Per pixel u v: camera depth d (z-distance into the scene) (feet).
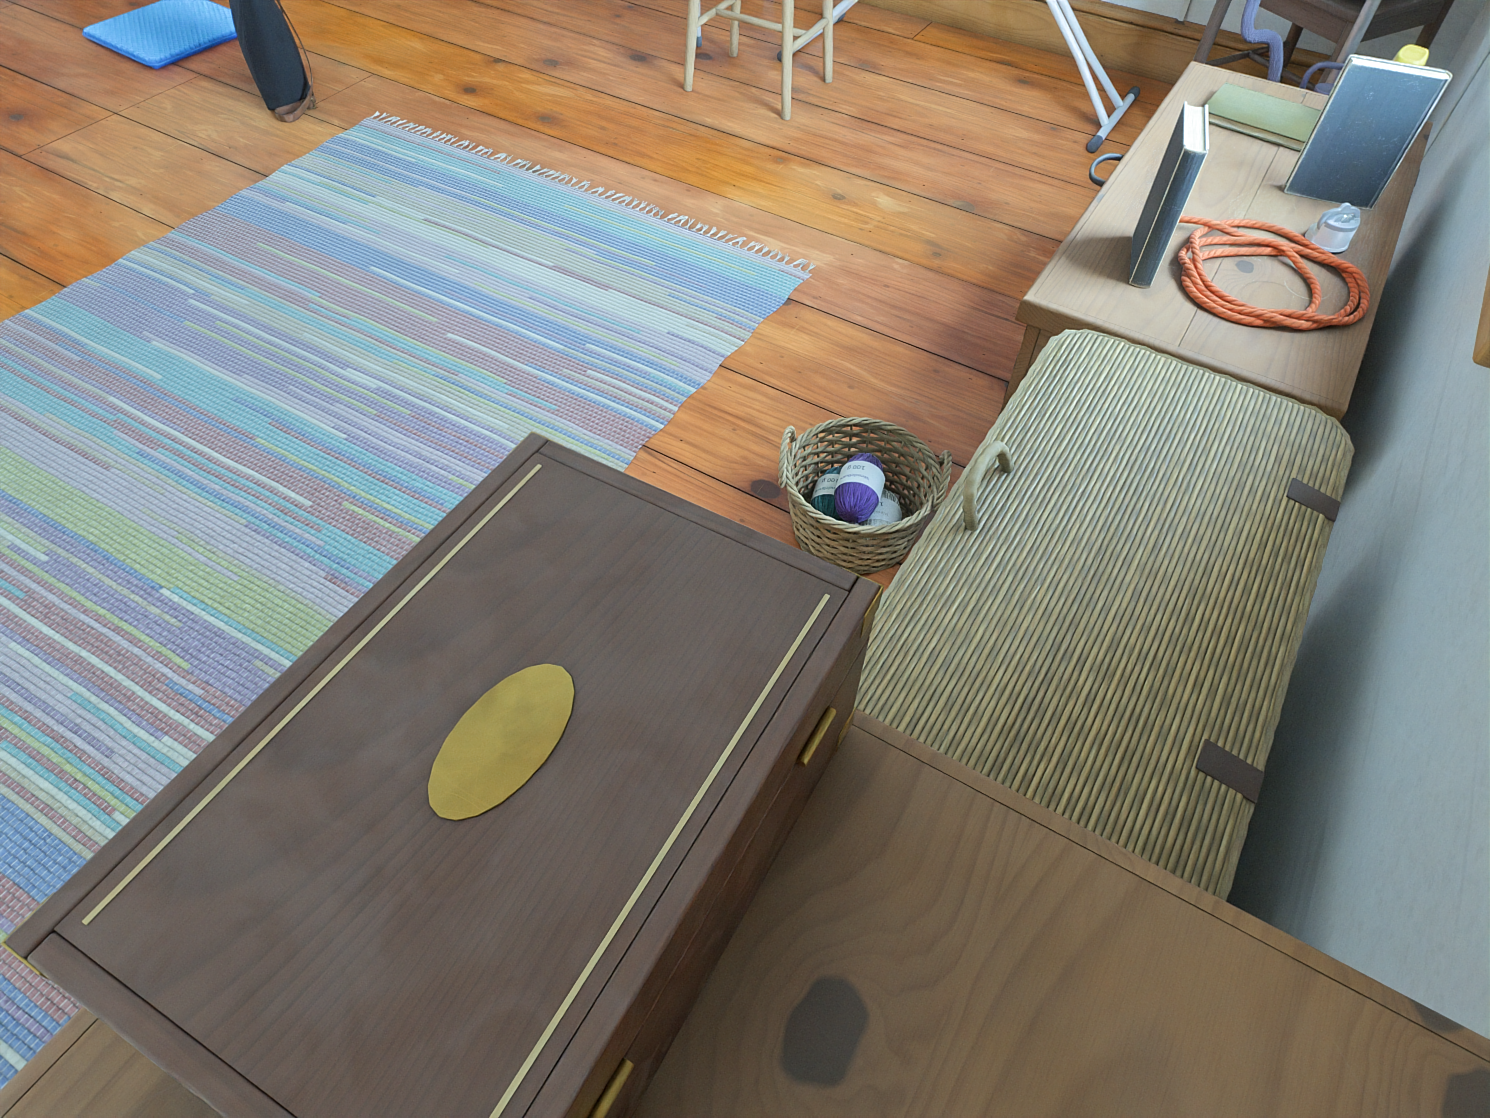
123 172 7.757
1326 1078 1.080
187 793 0.901
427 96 8.703
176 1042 0.766
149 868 0.855
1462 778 1.991
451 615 1.039
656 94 8.840
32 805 4.309
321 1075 0.754
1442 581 2.624
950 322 6.760
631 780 0.921
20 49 9.105
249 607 5.030
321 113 8.454
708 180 7.899
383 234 7.256
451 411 6.026
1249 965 1.157
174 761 4.464
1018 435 3.115
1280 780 3.173
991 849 1.242
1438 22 7.224
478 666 0.998
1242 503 2.921
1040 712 2.442
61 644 4.856
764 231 7.436
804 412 6.127
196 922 0.826
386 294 6.782
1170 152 4.066
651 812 0.901
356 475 5.656
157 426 5.876
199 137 8.139
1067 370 3.326
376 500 5.534
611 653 1.013
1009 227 7.559
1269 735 2.450
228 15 9.521
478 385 6.188
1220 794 2.325
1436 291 4.405
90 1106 1.033
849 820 1.262
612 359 6.387
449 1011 0.786
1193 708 2.460
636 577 1.078
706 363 6.397
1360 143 4.542
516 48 9.380
